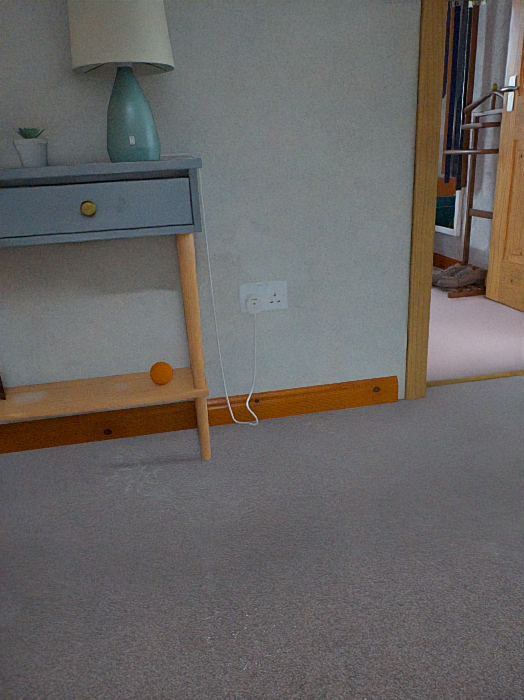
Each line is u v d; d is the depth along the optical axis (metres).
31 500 1.386
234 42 1.391
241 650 0.934
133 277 1.538
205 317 1.615
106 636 0.977
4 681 0.902
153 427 1.681
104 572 1.129
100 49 1.140
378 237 1.631
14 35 1.301
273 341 1.679
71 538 1.237
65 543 1.222
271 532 1.221
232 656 0.924
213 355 1.659
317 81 1.457
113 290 1.540
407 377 1.789
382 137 1.537
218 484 1.410
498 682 0.855
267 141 1.484
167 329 1.606
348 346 1.731
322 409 1.769
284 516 1.272
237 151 1.478
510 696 0.832
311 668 0.895
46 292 1.509
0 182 1.203
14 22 1.293
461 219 3.416
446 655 0.905
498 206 2.739
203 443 1.509
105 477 1.469
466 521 1.222
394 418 1.701
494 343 2.284
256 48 1.405
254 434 1.651
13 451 1.624
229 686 0.872
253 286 1.601
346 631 0.960
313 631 0.964
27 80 1.336
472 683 0.856
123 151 1.255
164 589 1.076
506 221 2.704
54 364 1.579
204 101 1.423
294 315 1.664
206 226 1.529
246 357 1.680
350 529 1.217
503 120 2.625
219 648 0.941
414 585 1.052
